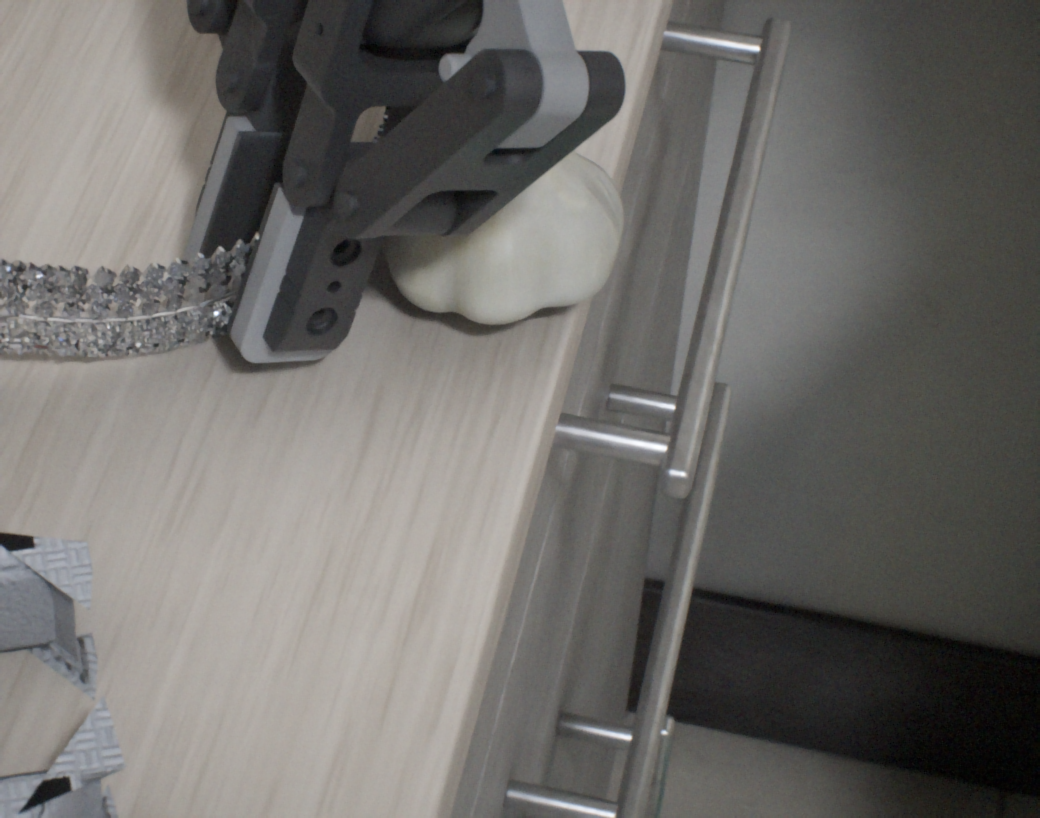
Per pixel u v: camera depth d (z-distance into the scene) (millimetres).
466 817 686
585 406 818
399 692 512
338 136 518
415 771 499
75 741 472
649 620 1503
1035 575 1426
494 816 767
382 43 510
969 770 1519
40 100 630
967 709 1488
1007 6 1210
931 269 1314
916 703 1495
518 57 472
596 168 575
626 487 1098
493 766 735
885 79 1250
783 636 1486
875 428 1387
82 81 635
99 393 565
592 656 1082
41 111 628
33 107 628
